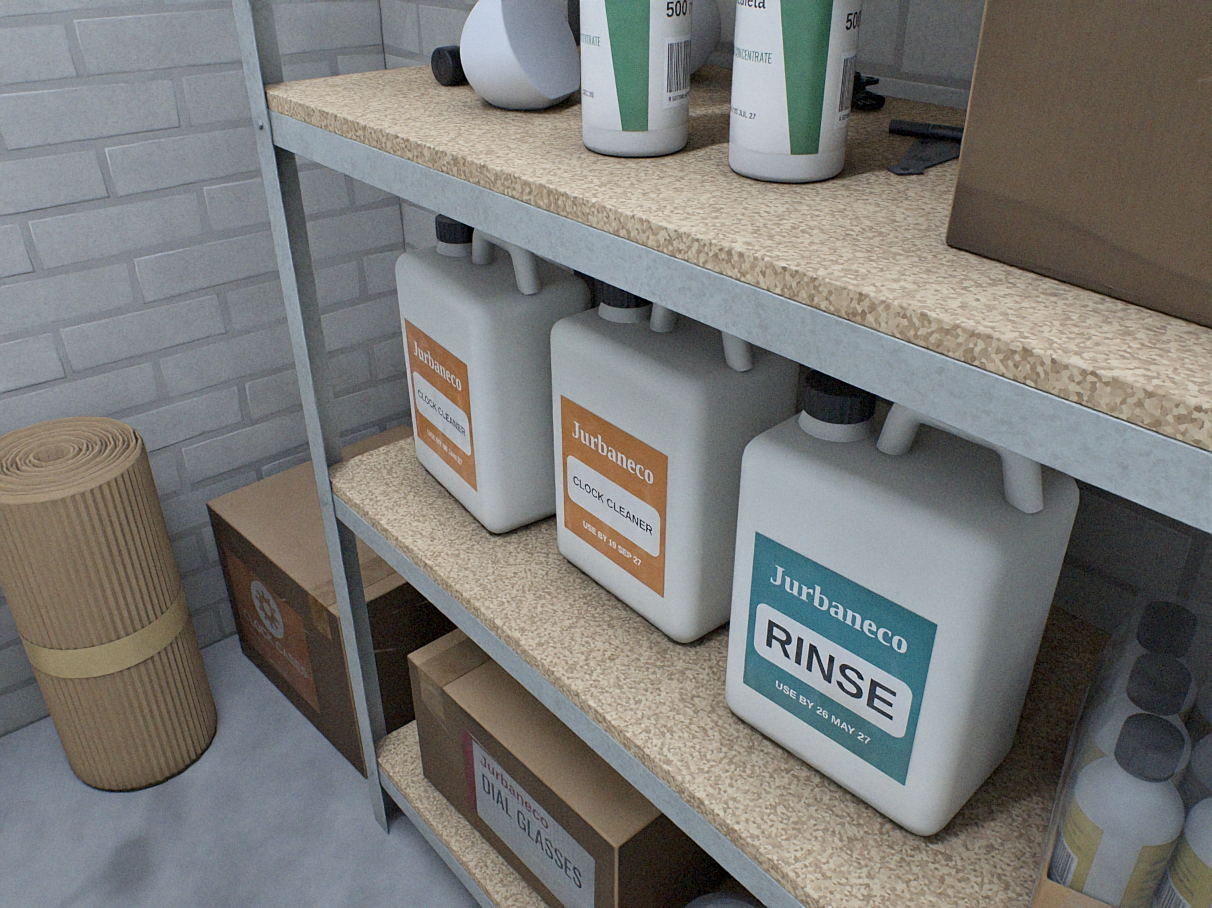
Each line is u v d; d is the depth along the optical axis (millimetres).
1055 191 448
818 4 554
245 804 1394
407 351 1013
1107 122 420
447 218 961
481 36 757
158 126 1323
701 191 594
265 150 908
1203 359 387
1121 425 377
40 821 1370
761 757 735
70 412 1389
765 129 592
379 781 1298
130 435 1295
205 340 1477
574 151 680
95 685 1309
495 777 1085
